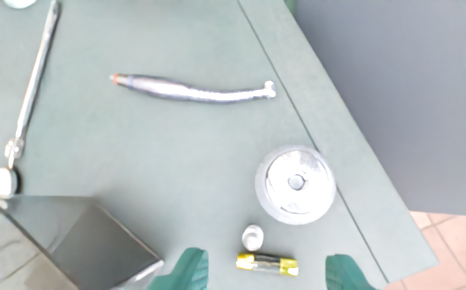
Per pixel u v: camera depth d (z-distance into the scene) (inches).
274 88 7.30
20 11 9.82
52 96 8.74
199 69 8.17
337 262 3.96
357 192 6.68
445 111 10.98
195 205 7.20
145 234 7.21
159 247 7.08
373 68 14.38
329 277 4.16
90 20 9.26
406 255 6.20
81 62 8.89
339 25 15.79
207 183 7.30
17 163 8.33
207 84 8.01
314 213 6.23
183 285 3.43
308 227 6.66
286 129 7.33
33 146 8.39
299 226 6.69
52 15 9.20
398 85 13.03
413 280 34.58
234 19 8.41
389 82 13.59
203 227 7.03
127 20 9.03
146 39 8.73
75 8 9.49
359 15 13.61
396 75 12.86
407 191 16.44
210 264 6.79
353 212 6.59
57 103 8.65
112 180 7.73
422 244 6.21
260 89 7.36
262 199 6.81
